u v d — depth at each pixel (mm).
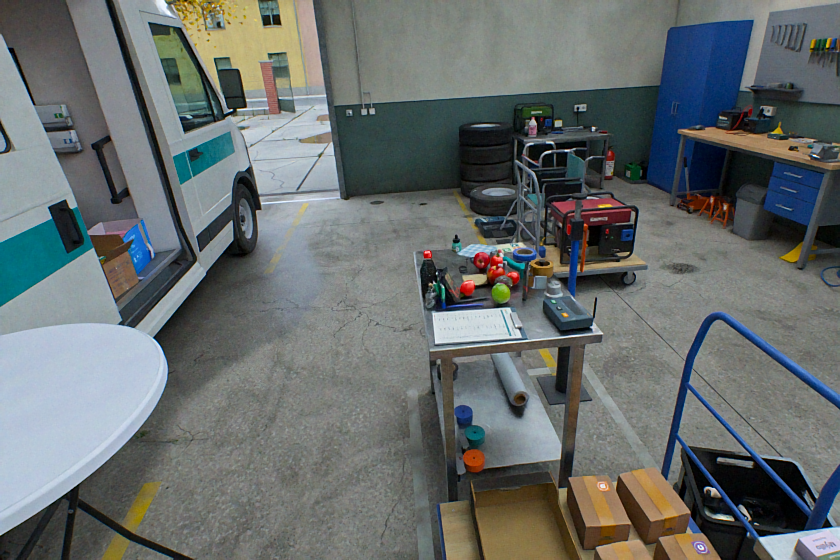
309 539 1876
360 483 2114
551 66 6288
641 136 6813
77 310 2028
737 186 5362
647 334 3093
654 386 2614
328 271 4318
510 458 1941
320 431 2429
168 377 2932
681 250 4335
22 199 1786
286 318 3547
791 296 3450
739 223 4560
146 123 3141
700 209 5388
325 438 2381
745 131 4910
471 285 1856
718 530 1623
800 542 939
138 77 2993
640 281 3802
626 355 2893
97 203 3310
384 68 6092
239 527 1942
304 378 2850
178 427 2512
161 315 2895
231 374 2927
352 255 4649
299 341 3239
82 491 2154
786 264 3947
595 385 2647
